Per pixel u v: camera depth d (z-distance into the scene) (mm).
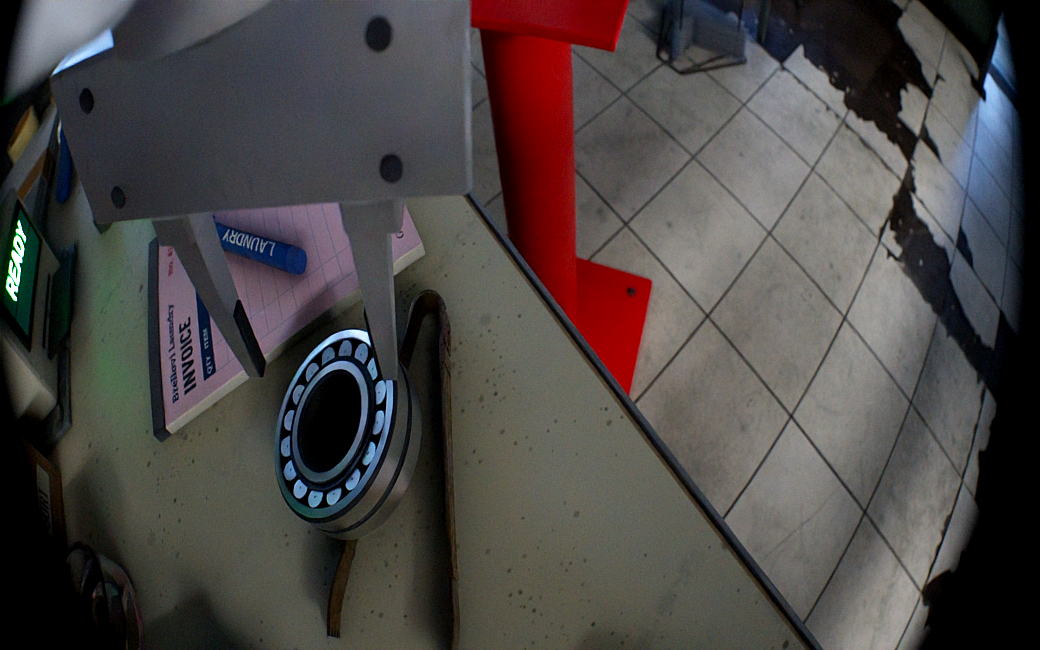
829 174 1425
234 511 219
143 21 71
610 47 470
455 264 288
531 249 914
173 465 233
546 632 182
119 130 99
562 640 179
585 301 1304
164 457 236
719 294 1270
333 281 282
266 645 180
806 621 785
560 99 722
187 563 201
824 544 869
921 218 1268
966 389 919
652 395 1159
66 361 273
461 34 101
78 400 260
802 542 889
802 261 1277
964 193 1278
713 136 1569
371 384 212
